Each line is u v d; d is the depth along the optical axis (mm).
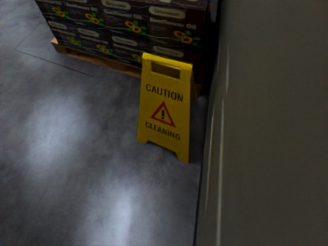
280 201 134
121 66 1368
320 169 99
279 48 175
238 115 301
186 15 847
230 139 337
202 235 527
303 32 136
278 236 130
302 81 128
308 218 102
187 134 878
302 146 117
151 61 813
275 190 144
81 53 1598
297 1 152
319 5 120
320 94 107
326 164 95
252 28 290
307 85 121
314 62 117
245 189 215
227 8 753
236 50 406
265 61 209
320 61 111
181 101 819
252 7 311
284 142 141
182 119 856
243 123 264
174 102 838
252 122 224
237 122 301
